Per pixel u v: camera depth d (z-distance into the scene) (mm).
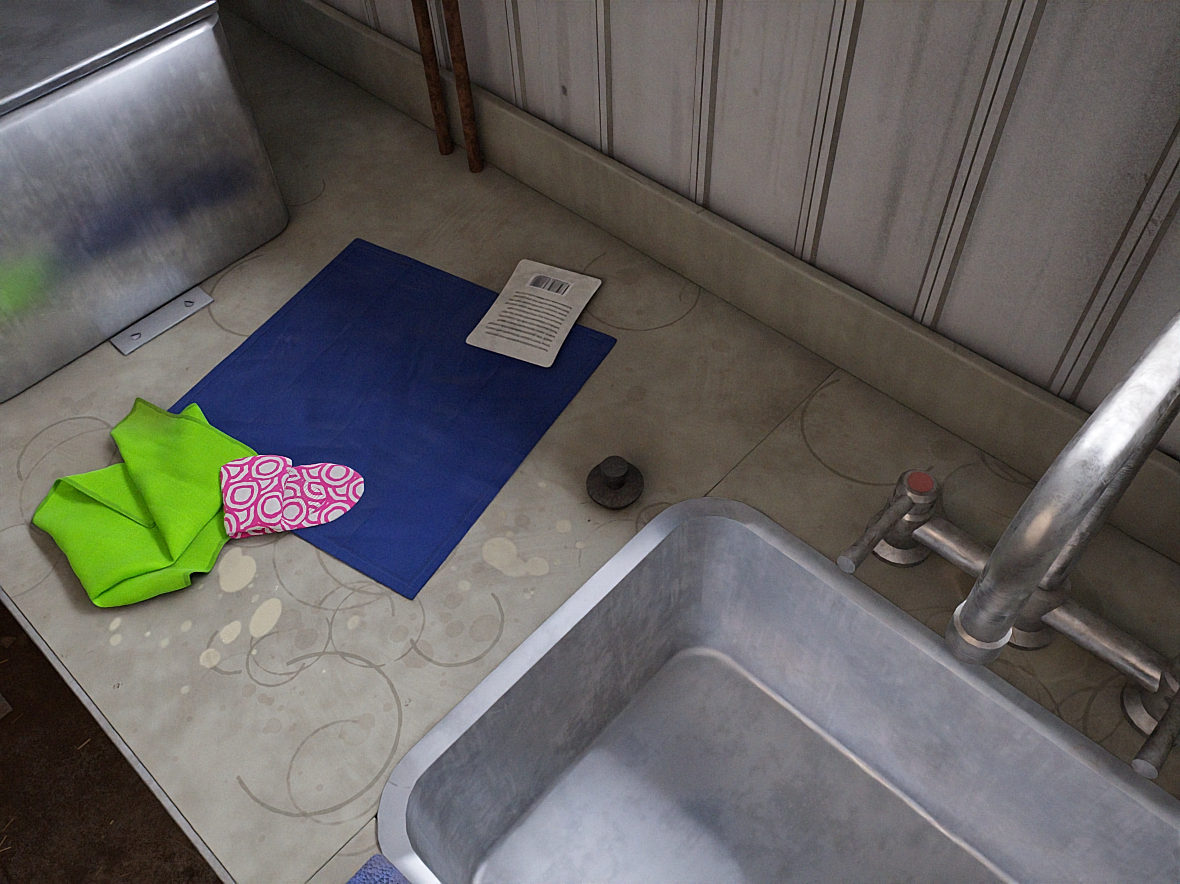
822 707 885
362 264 1020
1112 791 672
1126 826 683
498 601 775
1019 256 726
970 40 653
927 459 840
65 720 1691
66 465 876
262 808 685
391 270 1011
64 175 848
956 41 660
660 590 851
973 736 748
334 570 799
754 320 949
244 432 888
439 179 1102
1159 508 748
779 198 861
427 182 1099
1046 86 636
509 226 1048
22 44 834
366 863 627
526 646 748
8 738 1676
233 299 997
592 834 862
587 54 923
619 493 817
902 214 778
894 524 716
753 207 890
